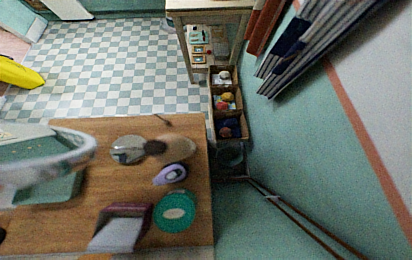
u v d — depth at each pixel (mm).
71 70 1671
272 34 600
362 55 269
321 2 310
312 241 351
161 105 1483
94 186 393
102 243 293
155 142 190
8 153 138
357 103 284
